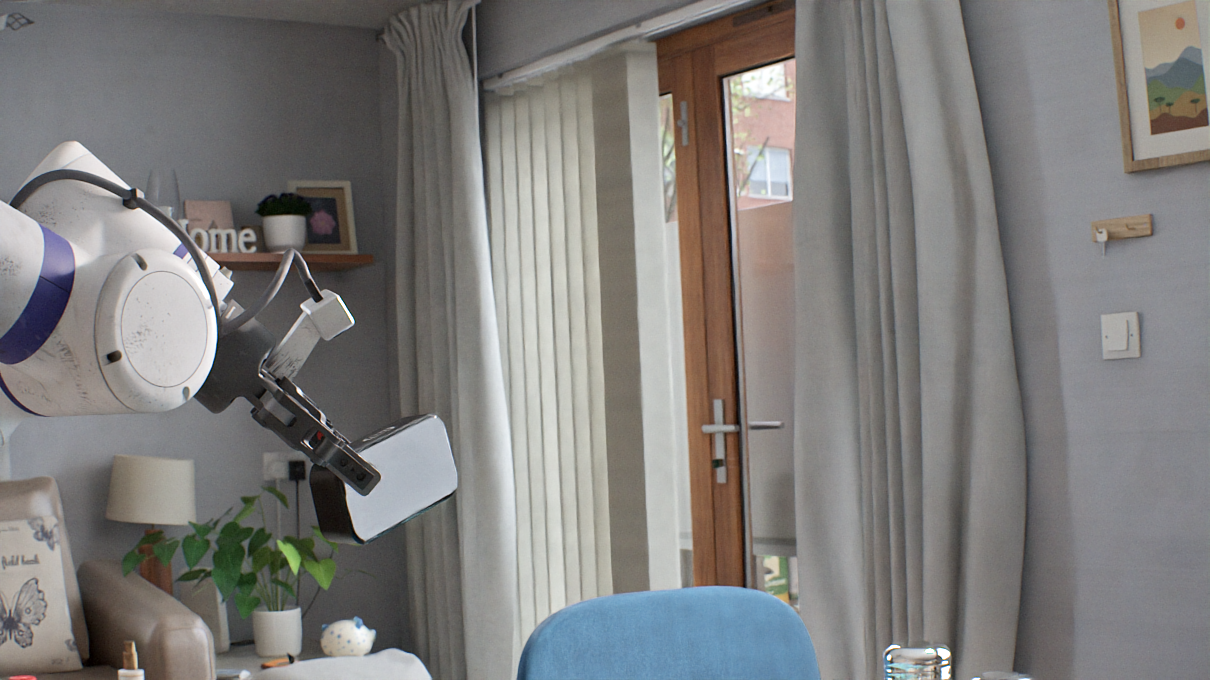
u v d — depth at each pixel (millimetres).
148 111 4655
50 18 4466
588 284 4236
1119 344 2748
